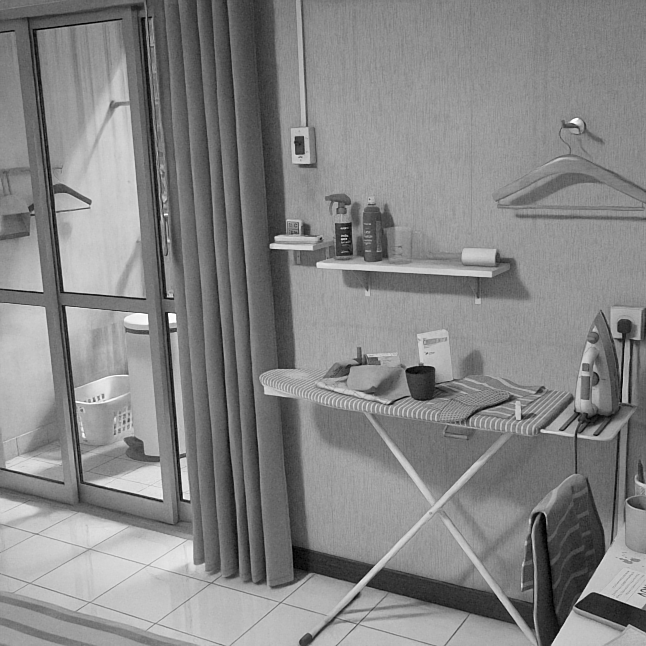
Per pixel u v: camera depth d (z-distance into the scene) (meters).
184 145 2.959
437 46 2.649
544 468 2.754
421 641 2.832
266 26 2.929
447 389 2.614
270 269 2.979
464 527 2.940
